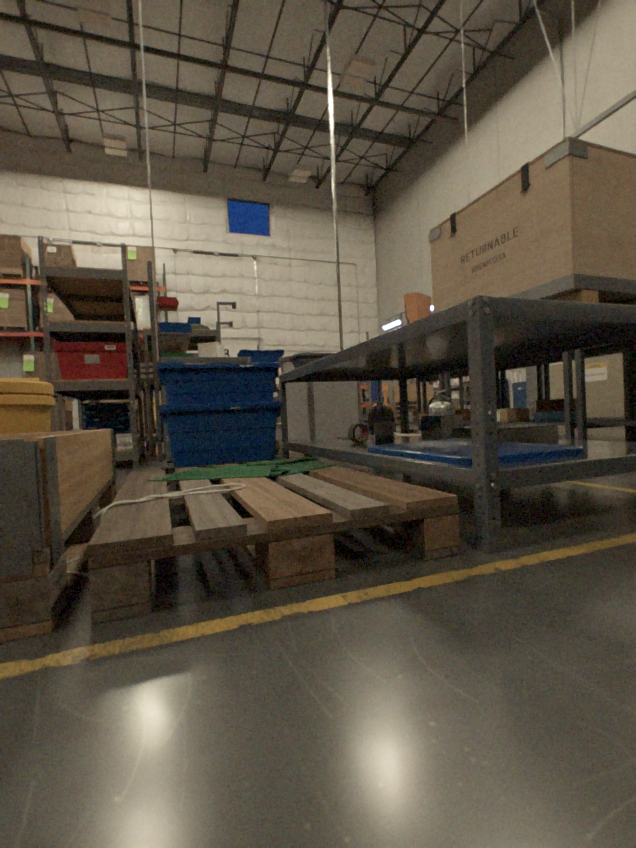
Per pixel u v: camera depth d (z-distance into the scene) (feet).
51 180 44.400
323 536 2.987
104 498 5.634
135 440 11.374
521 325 4.647
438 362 7.903
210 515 3.102
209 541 2.720
